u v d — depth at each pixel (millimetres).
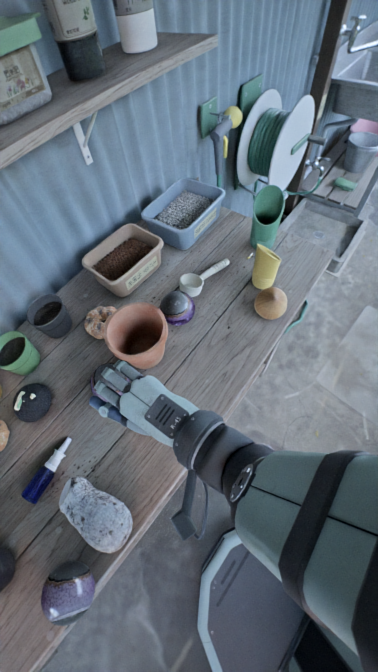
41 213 603
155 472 491
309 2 918
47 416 568
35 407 541
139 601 986
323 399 1274
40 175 565
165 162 829
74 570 383
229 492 233
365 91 1225
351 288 1555
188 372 578
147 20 409
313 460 126
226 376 563
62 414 566
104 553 436
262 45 868
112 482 491
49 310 645
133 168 749
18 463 527
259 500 145
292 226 1809
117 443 524
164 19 572
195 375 573
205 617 768
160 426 286
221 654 719
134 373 321
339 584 75
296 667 644
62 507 425
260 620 747
